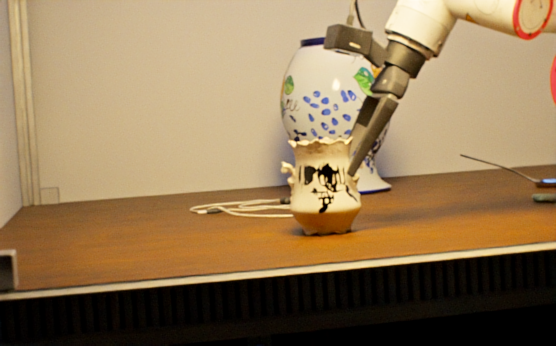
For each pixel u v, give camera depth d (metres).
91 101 2.274
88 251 1.286
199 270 1.053
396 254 1.075
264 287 1.010
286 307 1.014
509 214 1.395
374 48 1.311
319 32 2.367
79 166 2.274
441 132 2.430
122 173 2.292
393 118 2.406
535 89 2.472
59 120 2.262
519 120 2.466
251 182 2.348
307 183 1.295
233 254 1.166
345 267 1.028
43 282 1.035
